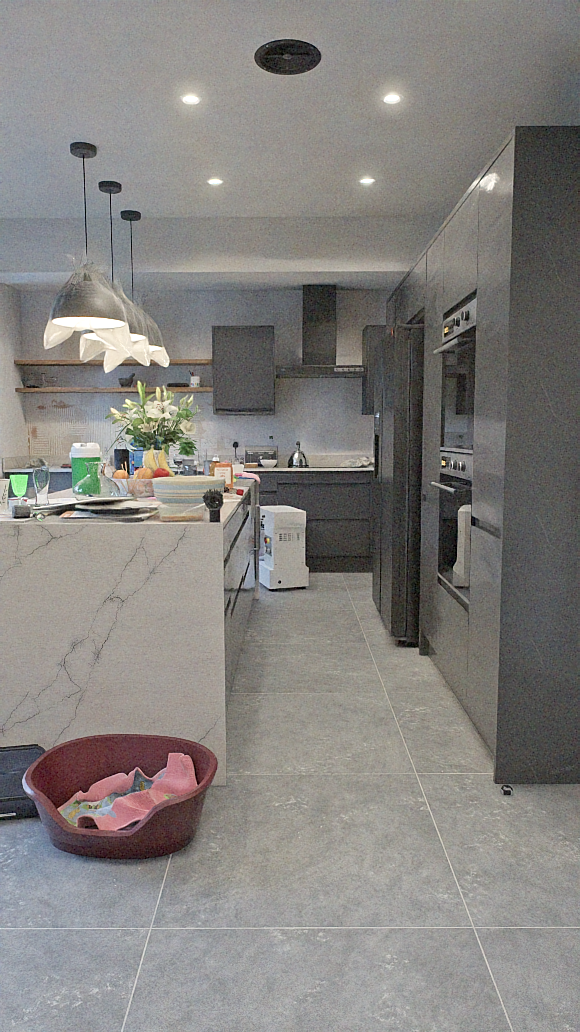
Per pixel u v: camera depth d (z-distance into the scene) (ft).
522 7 7.195
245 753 8.927
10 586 7.847
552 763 8.089
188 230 14.168
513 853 6.785
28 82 8.691
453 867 6.570
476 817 7.422
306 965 5.367
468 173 11.797
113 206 13.439
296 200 13.132
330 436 21.860
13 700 7.992
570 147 7.348
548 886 6.290
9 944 5.599
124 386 21.140
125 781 7.439
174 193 12.725
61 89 8.871
